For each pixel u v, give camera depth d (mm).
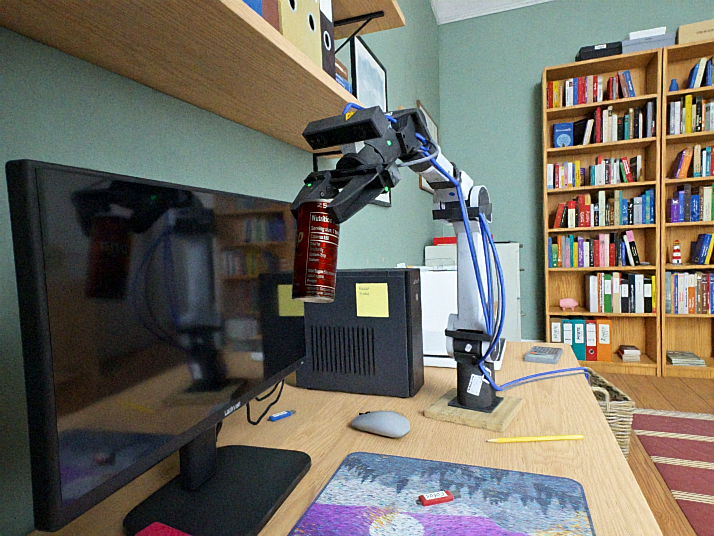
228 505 619
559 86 3772
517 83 3902
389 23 1487
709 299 3298
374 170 561
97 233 449
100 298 451
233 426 915
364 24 1430
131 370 486
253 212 731
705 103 3470
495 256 773
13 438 615
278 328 803
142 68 758
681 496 1898
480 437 817
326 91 902
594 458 730
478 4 3961
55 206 409
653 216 3395
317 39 852
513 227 3992
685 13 3501
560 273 3867
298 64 762
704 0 3460
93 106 737
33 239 392
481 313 900
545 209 3589
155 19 600
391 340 1021
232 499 632
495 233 4045
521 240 3978
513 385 1074
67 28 620
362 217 1994
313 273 533
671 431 2491
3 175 609
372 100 2121
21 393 624
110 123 765
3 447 603
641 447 2334
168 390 538
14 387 616
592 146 3458
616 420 2089
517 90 3906
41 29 621
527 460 729
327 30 906
